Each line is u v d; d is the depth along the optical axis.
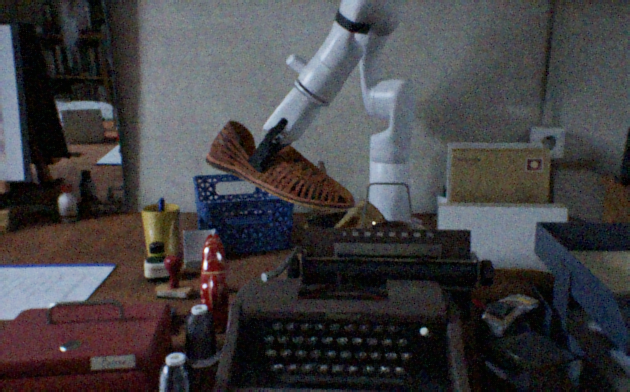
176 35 1.594
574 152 1.648
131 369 0.806
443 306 0.876
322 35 1.588
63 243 1.444
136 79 1.620
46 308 0.932
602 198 1.675
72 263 1.321
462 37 1.585
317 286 0.979
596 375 0.808
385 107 1.481
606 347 0.925
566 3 1.565
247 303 0.887
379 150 1.511
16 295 1.159
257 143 1.654
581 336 0.955
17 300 1.138
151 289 1.184
